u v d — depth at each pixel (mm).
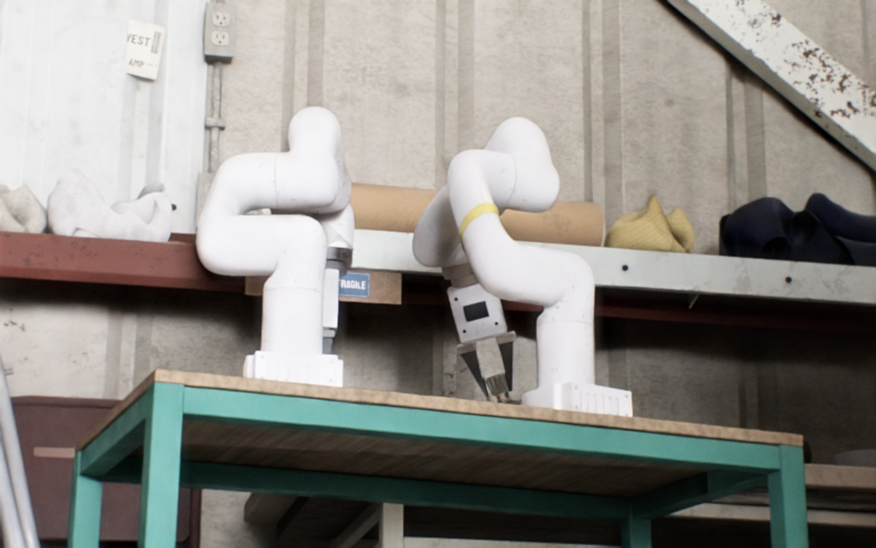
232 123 3538
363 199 3213
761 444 2395
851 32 3882
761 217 3426
